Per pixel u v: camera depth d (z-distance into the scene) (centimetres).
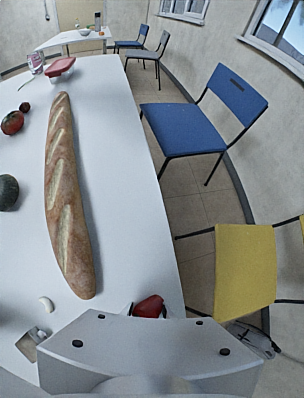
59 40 86.0
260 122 74.0
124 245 22.8
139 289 20.4
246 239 52.7
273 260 49.6
